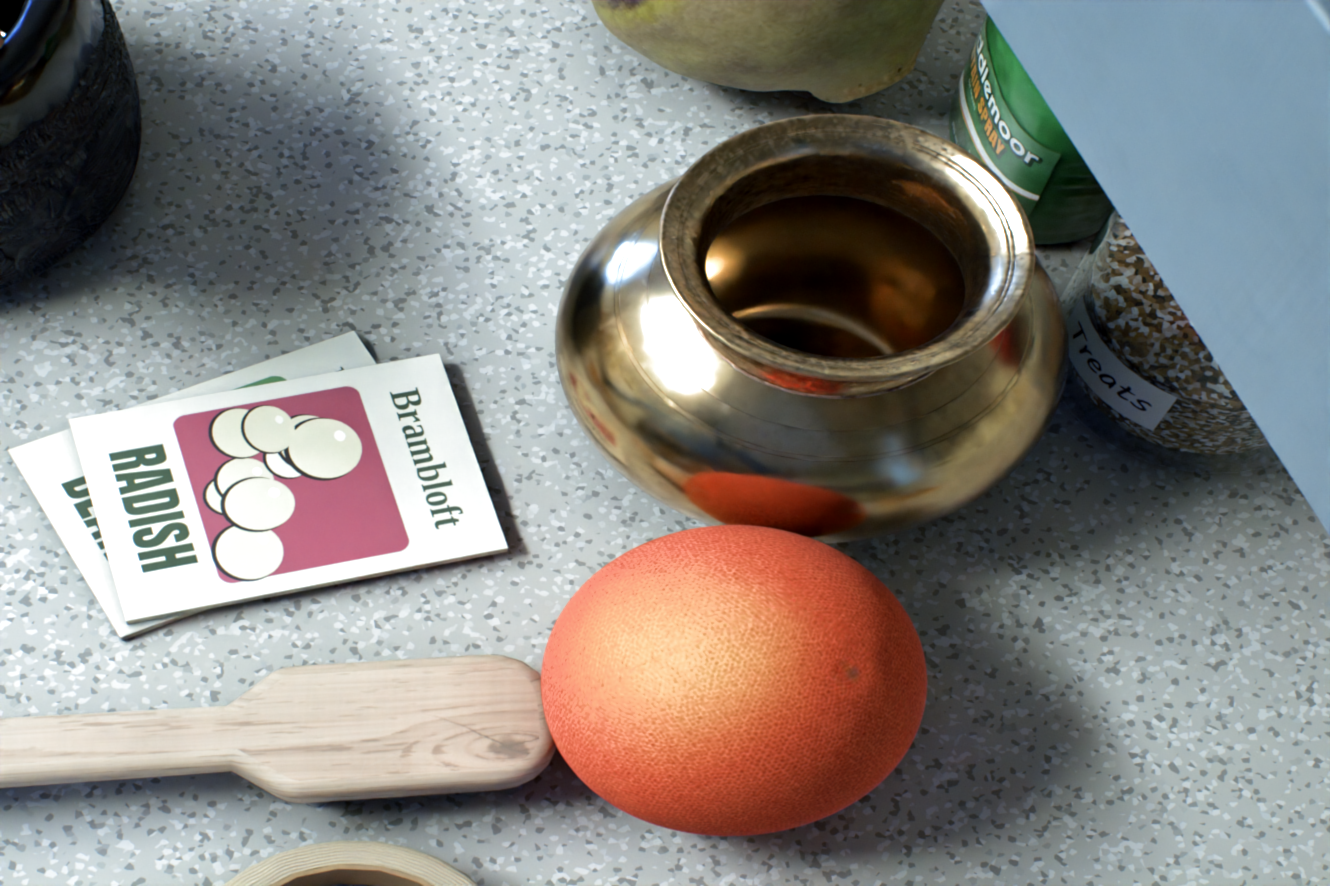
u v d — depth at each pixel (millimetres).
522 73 932
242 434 851
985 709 834
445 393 863
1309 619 856
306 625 831
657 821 758
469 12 942
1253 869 816
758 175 772
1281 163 307
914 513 788
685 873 803
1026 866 811
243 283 885
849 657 738
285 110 918
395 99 923
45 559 835
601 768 747
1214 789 827
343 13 938
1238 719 838
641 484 798
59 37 785
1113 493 872
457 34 937
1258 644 851
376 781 775
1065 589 855
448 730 783
